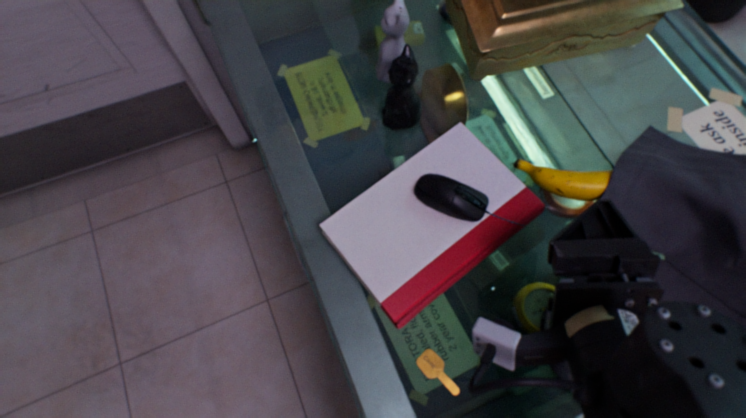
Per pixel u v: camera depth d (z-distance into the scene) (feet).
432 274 1.568
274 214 5.062
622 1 1.782
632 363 0.910
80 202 5.142
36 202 5.146
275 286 4.767
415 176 1.705
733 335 0.878
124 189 5.192
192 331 4.615
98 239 4.983
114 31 3.862
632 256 1.164
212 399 4.388
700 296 1.589
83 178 5.248
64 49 3.842
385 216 1.648
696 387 0.799
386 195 1.678
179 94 4.764
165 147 5.385
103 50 3.980
